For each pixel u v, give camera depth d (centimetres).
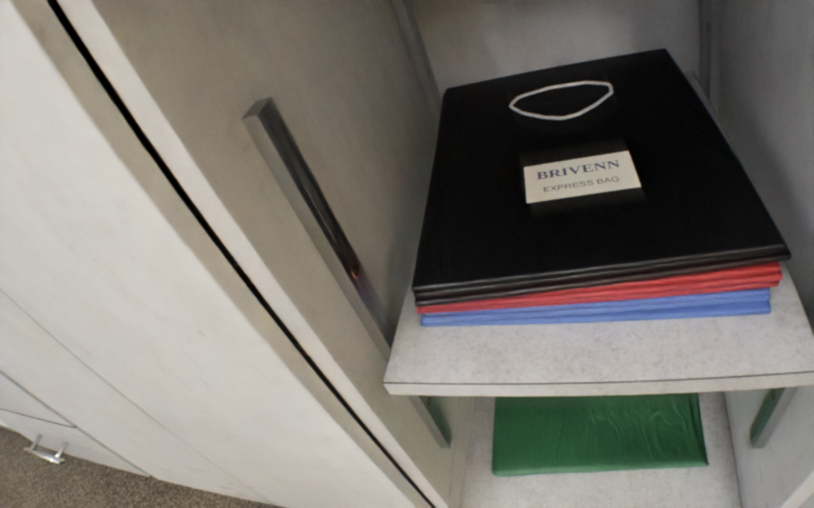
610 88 46.7
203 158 24.5
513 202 39.5
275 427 43.0
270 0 30.7
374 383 41.1
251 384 37.0
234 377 36.8
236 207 26.7
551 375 34.0
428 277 36.6
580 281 33.2
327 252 34.3
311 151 34.6
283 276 30.4
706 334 31.8
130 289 30.7
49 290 34.1
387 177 47.3
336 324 36.1
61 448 78.1
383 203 45.9
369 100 44.7
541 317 37.1
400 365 39.1
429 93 60.1
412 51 56.5
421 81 59.1
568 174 39.7
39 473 102.2
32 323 40.2
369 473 47.0
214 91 25.4
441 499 55.3
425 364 38.3
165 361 38.0
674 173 35.7
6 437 115.7
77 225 26.7
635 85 46.2
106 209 25.0
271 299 31.3
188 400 43.4
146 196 23.5
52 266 31.2
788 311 30.4
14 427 87.7
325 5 37.9
